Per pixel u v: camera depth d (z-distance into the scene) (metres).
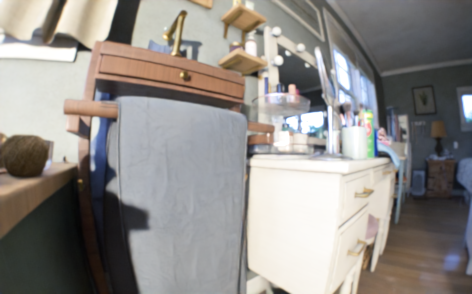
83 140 0.308
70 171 0.282
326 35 1.473
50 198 0.206
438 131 2.226
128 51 0.315
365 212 0.510
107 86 0.336
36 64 0.323
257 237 0.538
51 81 0.363
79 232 0.368
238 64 0.725
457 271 0.561
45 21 0.250
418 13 1.392
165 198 0.271
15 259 0.077
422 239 1.105
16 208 0.079
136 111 0.252
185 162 0.298
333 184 0.366
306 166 0.411
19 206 0.084
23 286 0.074
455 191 2.074
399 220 1.642
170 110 0.285
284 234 0.460
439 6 1.115
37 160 0.145
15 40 0.252
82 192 0.302
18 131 0.303
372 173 0.563
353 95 2.047
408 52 2.300
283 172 0.475
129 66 0.319
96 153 0.385
